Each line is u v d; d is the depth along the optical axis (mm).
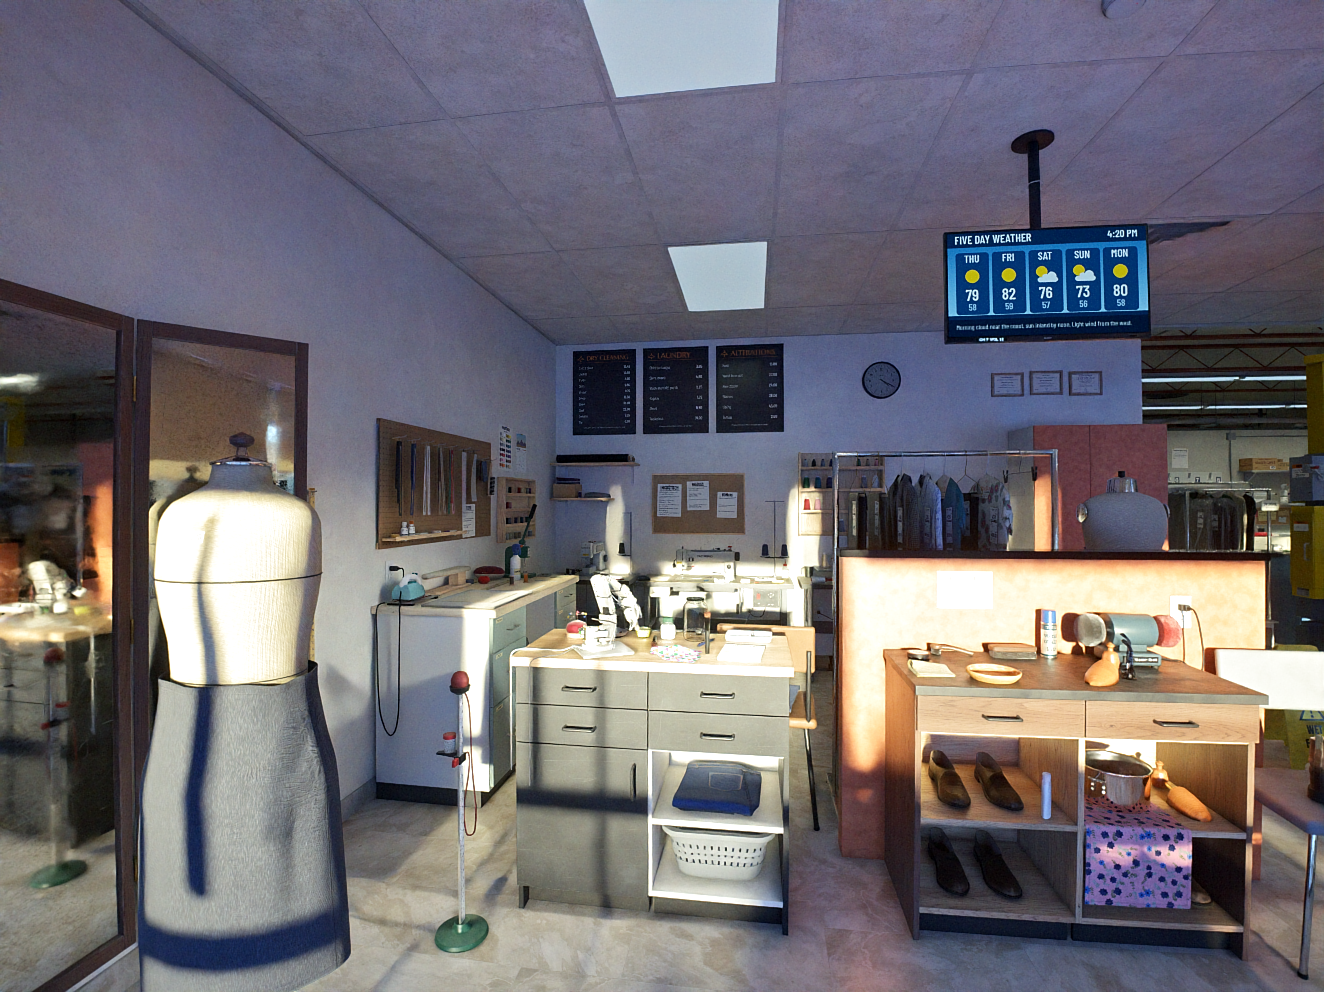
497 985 1706
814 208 2928
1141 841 1784
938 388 5021
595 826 1991
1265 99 2050
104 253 1627
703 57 1913
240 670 1160
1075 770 1837
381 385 2910
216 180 1982
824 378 5160
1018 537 4727
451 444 3546
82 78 1555
